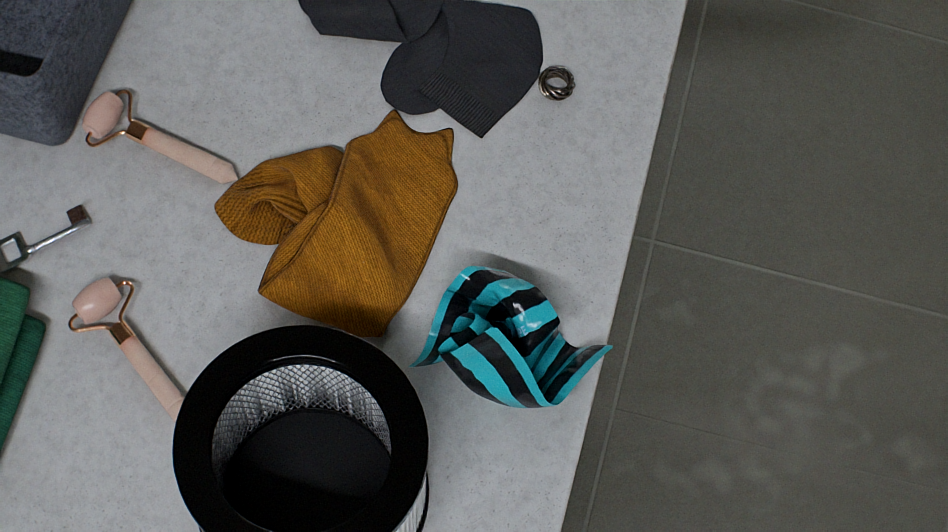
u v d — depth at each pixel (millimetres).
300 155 989
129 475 907
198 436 820
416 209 994
